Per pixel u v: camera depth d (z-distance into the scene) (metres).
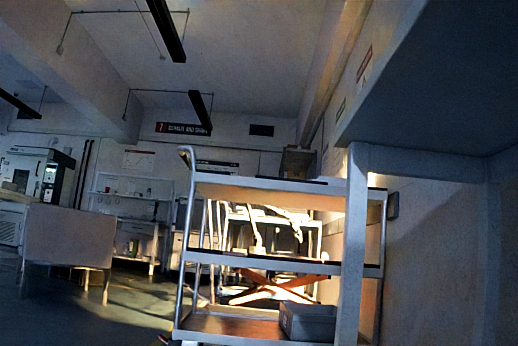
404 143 0.749
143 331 2.072
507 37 0.346
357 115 0.634
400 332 1.325
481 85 0.462
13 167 5.602
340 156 2.979
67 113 6.971
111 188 6.569
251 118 6.897
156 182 6.587
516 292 0.688
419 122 0.627
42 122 6.941
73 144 6.832
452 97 0.513
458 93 0.497
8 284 2.709
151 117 6.923
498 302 0.750
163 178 6.607
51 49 3.652
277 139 6.807
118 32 4.376
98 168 6.725
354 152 0.768
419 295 1.211
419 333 1.157
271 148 6.719
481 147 0.708
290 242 6.419
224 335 1.426
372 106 0.588
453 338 0.927
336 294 2.592
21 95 6.702
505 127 0.587
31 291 2.640
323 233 3.357
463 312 0.901
